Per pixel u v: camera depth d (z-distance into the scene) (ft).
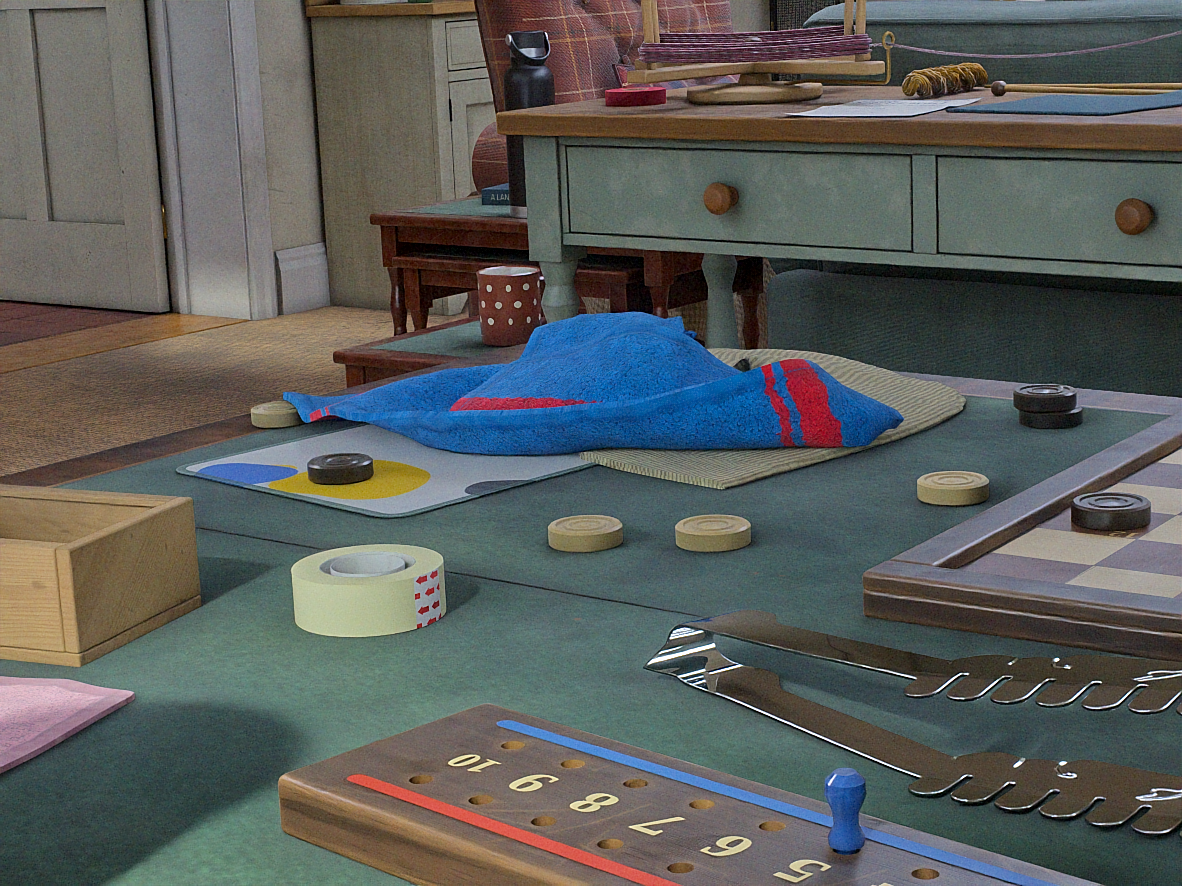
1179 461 3.214
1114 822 2.030
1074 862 1.968
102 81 20.430
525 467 3.492
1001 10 9.426
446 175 19.651
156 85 20.188
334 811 2.040
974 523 2.864
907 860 1.844
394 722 2.395
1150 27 8.976
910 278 9.997
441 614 2.752
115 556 2.678
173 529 2.782
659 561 2.955
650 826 1.937
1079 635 2.529
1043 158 7.634
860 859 1.850
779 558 2.945
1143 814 2.065
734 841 1.897
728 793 1.999
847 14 9.264
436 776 2.074
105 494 2.851
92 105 20.566
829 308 10.124
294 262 20.328
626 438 3.474
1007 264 7.765
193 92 19.920
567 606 2.776
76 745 2.369
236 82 19.616
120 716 2.452
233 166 19.796
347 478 3.425
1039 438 3.552
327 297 20.671
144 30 20.081
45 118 20.960
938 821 2.070
